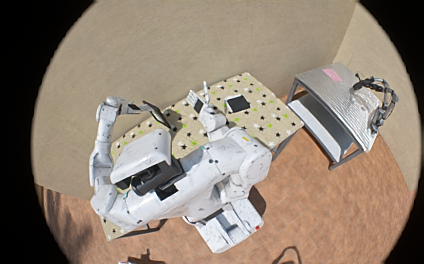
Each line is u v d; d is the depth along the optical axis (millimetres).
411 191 1010
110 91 646
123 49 508
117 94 699
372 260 756
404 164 1189
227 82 1135
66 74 332
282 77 1648
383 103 979
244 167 331
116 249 1125
